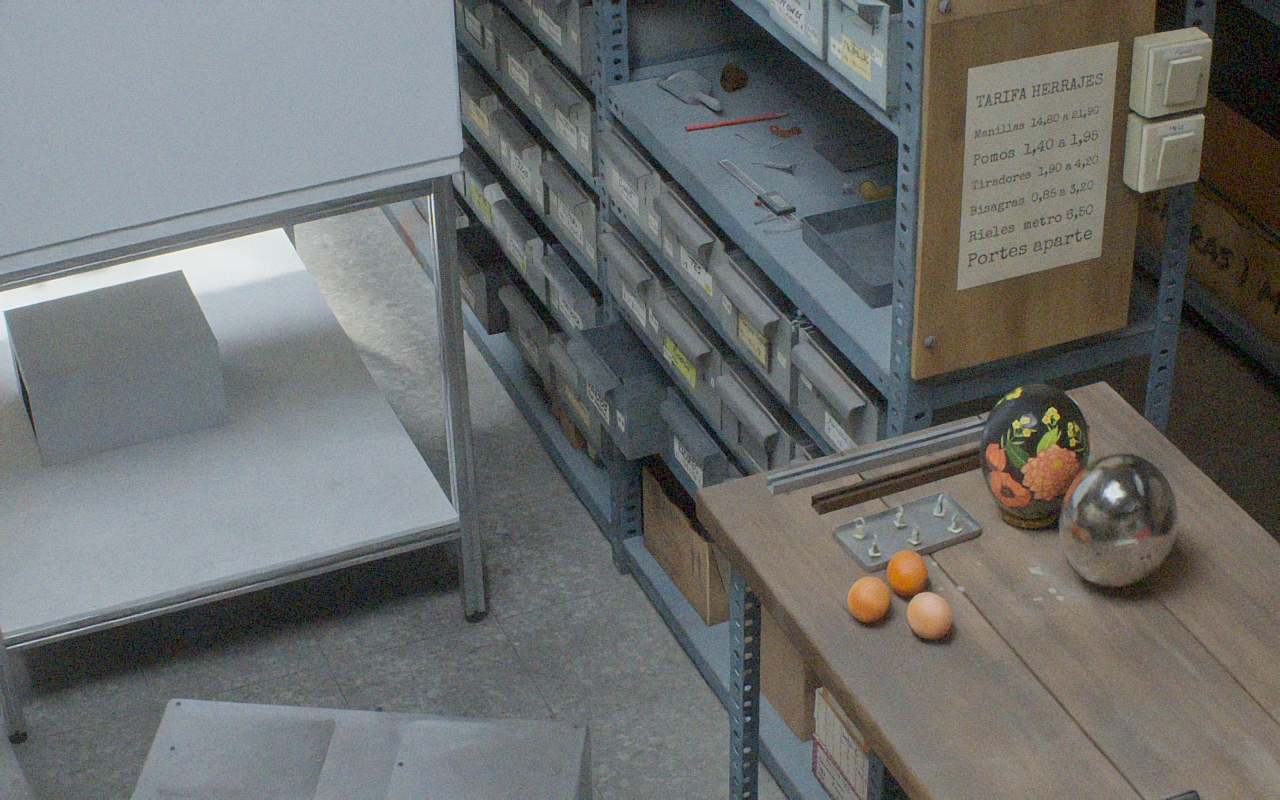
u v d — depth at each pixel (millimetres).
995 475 2356
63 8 2886
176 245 3154
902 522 2403
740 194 3029
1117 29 2428
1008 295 2561
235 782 2185
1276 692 2152
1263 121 4695
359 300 4660
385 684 3599
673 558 3658
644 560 3746
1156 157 2493
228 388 3949
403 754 2219
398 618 3747
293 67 3071
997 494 2372
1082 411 2598
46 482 3708
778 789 3365
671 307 3228
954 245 2491
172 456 3768
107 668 3641
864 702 2167
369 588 3819
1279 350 4220
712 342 3355
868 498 2454
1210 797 2029
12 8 2855
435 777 2189
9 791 3379
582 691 3576
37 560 3519
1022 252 2536
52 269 3099
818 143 3153
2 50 2879
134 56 2964
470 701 3560
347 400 3906
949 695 2172
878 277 2825
